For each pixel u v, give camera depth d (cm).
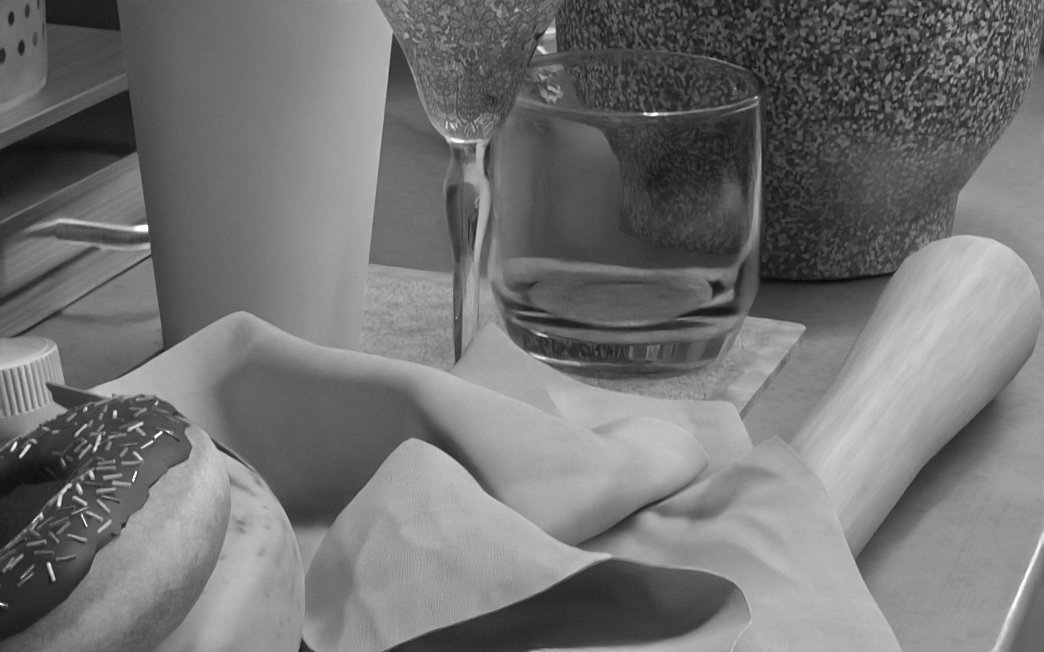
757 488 60.8
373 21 71.9
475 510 58.6
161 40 70.8
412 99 107.5
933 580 63.4
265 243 72.6
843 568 58.0
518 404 62.1
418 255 87.4
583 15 84.3
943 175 84.6
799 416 73.8
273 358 65.7
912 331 69.3
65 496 47.5
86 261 82.4
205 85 70.7
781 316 82.1
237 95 70.7
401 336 78.2
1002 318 72.0
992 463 70.7
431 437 62.0
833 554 58.2
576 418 70.9
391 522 58.8
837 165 82.2
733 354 77.3
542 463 61.2
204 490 48.9
